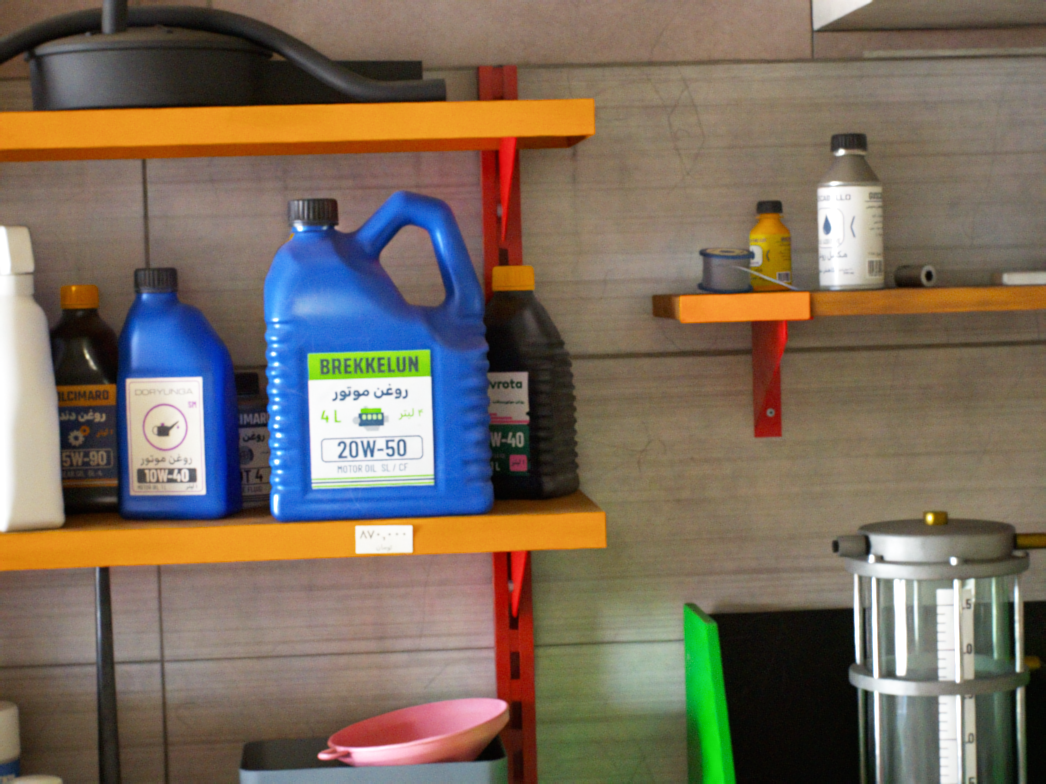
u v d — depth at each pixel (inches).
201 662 93.87
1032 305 87.74
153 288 85.99
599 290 94.43
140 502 86.00
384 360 83.84
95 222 92.77
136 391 85.76
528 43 93.75
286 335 83.58
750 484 95.25
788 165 94.79
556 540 84.37
